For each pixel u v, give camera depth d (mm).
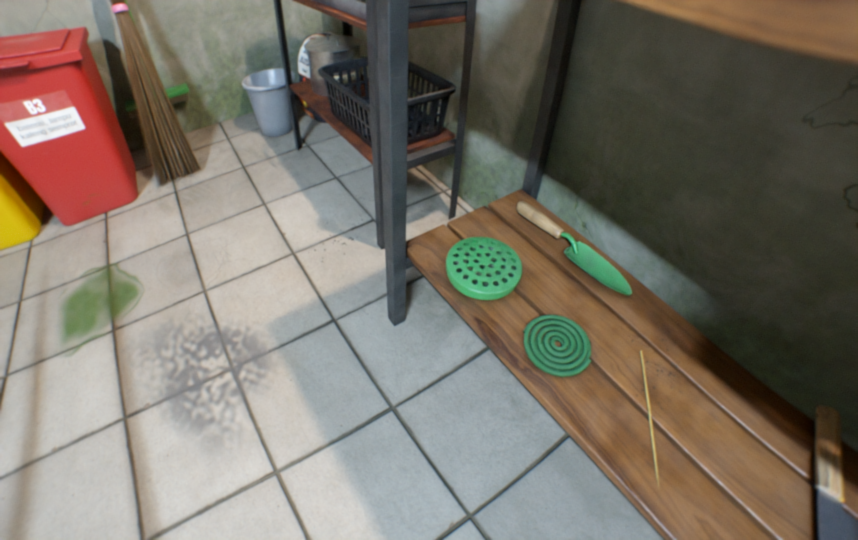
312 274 1001
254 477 637
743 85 474
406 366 819
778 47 153
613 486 622
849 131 400
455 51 993
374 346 854
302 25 1570
